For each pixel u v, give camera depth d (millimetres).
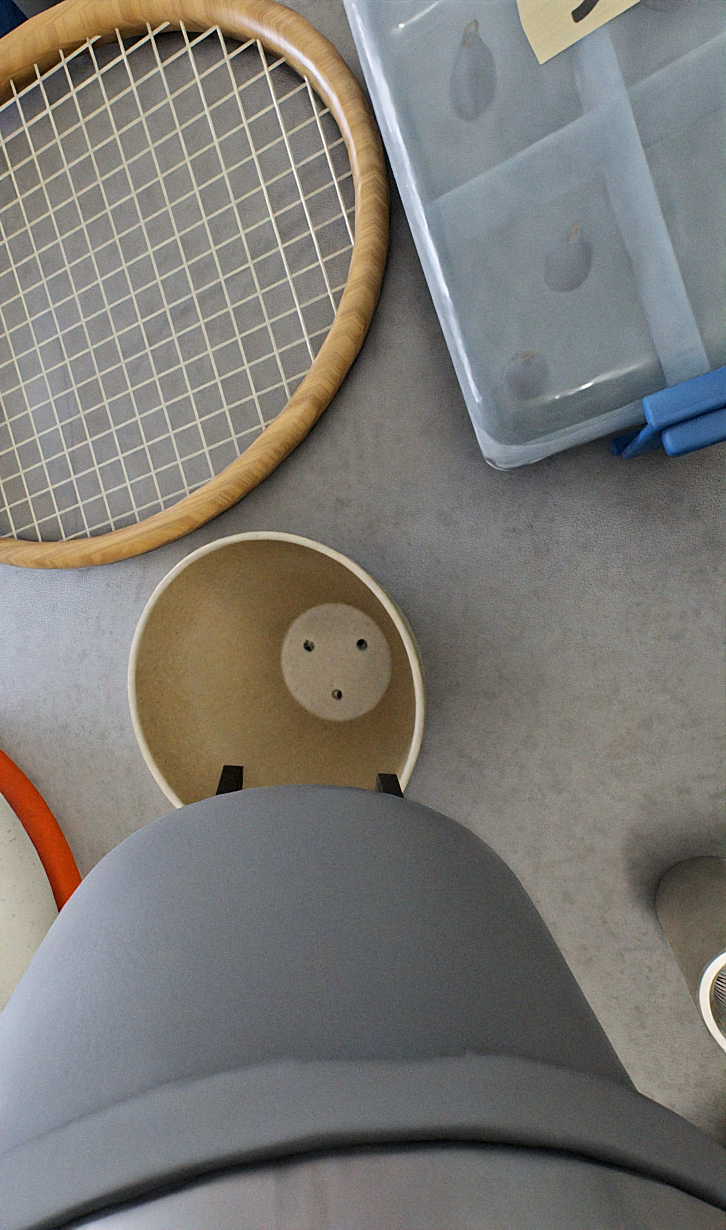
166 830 71
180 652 186
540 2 144
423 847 68
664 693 187
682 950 162
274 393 223
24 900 246
